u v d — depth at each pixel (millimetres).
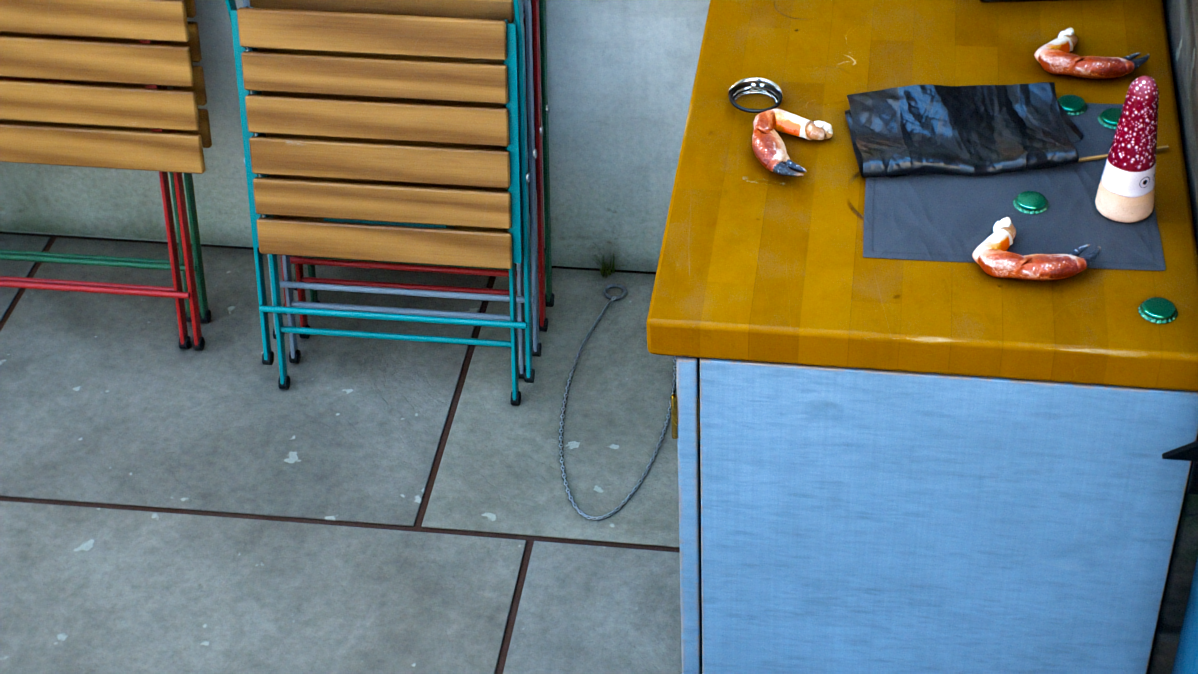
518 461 2765
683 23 2782
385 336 2834
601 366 2916
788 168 1760
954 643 1830
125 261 2987
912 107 1830
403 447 2796
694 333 1627
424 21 2573
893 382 1631
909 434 1666
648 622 2524
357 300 3061
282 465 2778
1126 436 1632
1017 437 1650
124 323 3038
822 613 1830
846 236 1706
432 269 2885
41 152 2816
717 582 1824
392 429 2827
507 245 2700
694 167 1795
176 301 2937
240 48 2642
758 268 1676
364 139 2723
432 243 2716
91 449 2820
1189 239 1684
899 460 1688
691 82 2845
